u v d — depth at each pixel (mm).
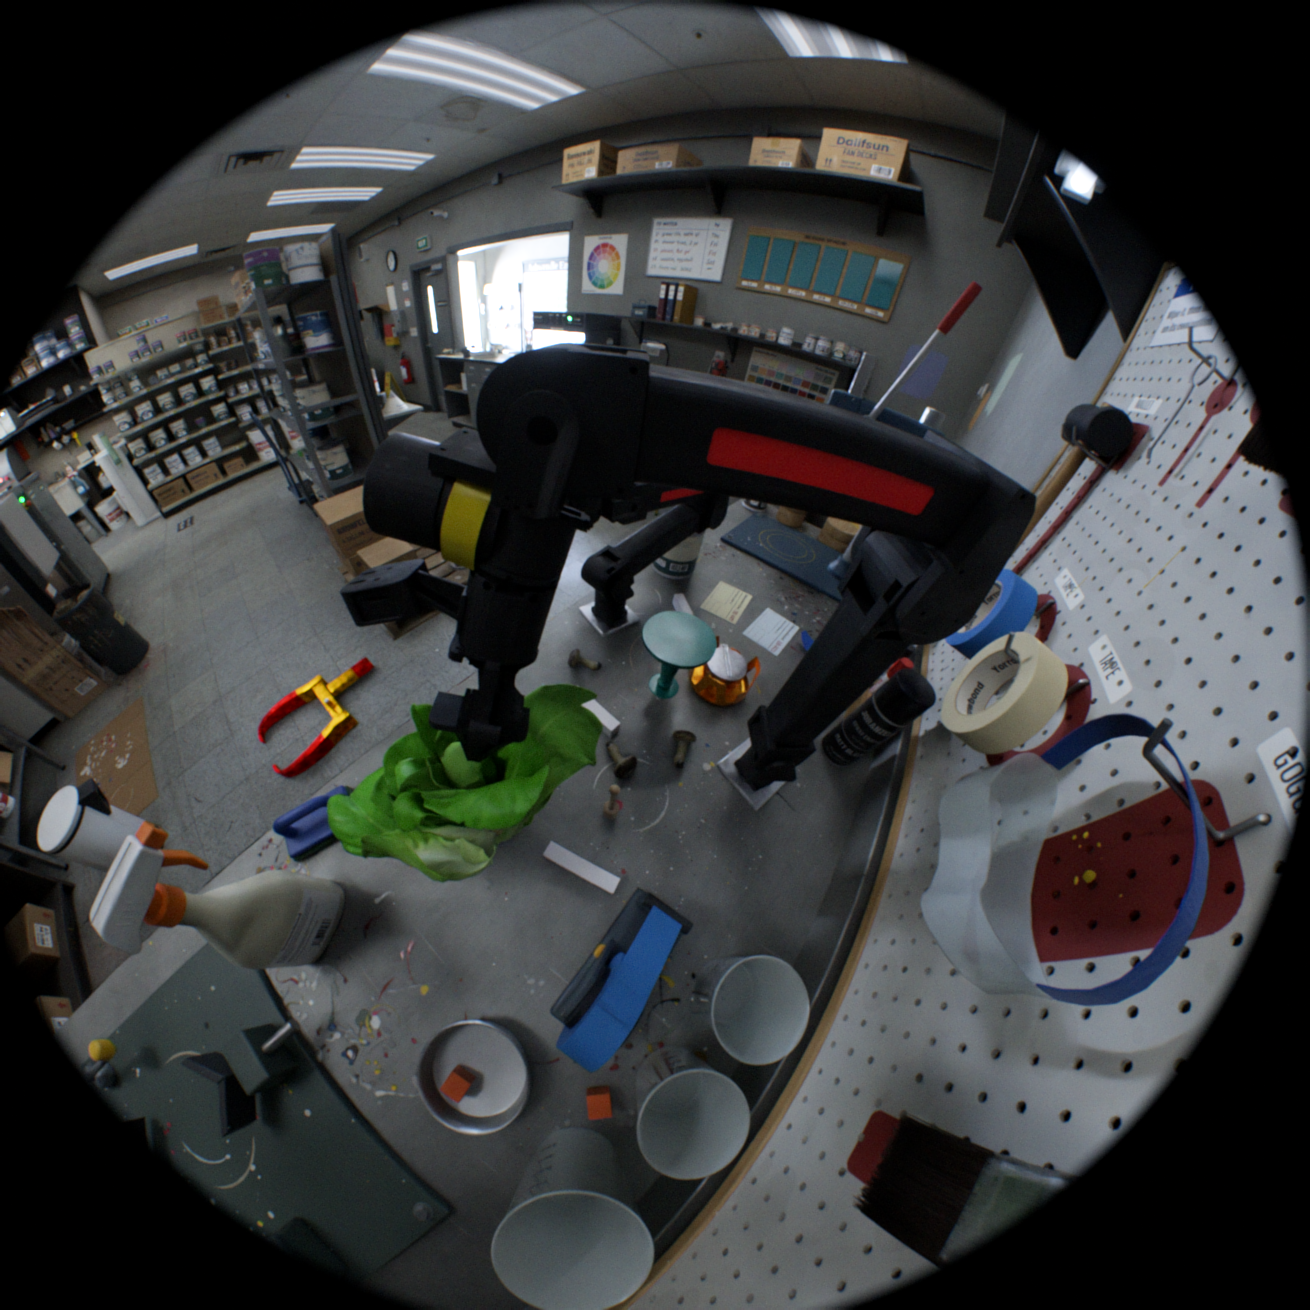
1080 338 329
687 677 611
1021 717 204
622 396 119
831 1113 148
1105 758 145
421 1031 264
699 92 773
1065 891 127
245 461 3005
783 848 438
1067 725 193
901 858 308
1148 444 159
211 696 1301
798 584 844
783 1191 113
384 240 2801
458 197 2034
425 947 320
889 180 741
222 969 234
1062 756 159
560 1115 231
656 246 1745
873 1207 57
